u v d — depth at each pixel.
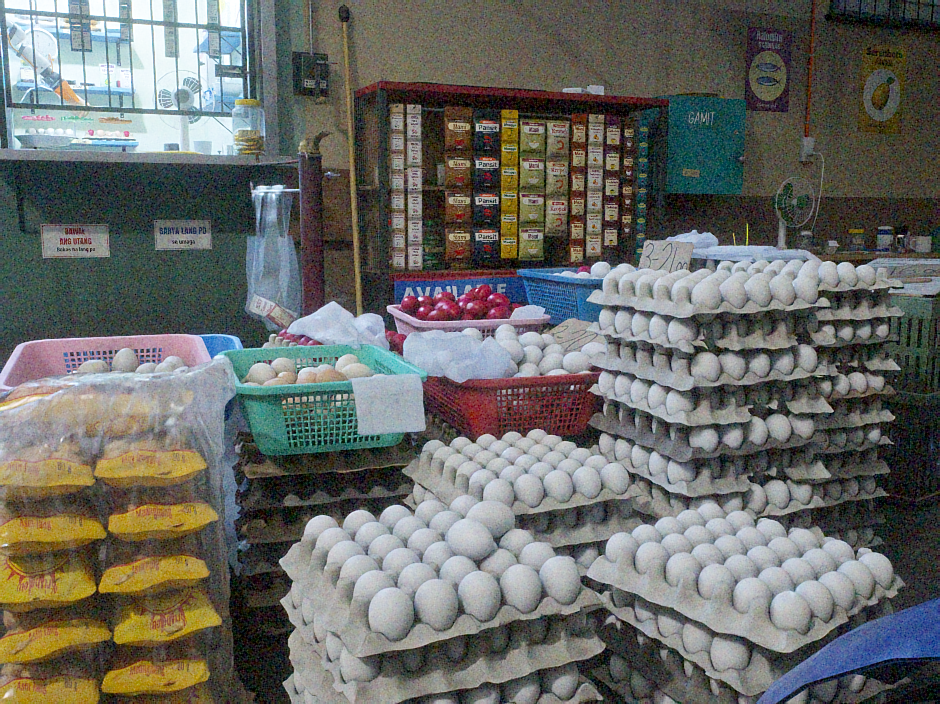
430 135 4.040
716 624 1.031
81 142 5.182
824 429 1.864
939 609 0.358
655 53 4.471
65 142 4.813
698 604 1.064
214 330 3.778
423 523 1.104
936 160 5.373
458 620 0.910
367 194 3.958
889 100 5.151
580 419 1.641
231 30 3.648
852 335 1.790
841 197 5.105
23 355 1.531
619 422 1.543
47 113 5.269
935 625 0.349
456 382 1.560
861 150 5.118
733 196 4.792
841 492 1.866
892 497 2.210
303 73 3.707
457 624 0.909
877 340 1.810
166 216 3.637
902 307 2.153
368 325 1.926
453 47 4.036
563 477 1.304
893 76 5.138
